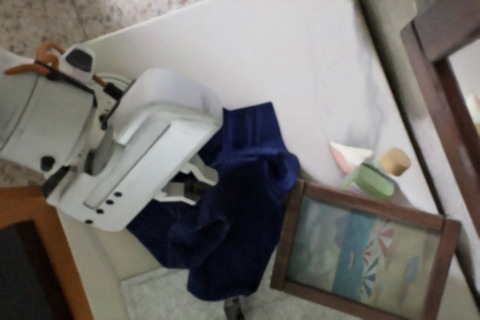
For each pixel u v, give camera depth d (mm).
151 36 730
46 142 444
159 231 715
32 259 1298
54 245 1385
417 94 679
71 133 449
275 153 689
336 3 728
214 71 727
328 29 727
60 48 510
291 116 724
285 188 673
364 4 759
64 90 452
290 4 728
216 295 699
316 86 724
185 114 456
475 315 712
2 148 443
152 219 717
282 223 717
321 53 726
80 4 1627
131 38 730
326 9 728
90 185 518
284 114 724
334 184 720
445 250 628
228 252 709
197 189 562
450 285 714
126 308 719
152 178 517
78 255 722
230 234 714
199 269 699
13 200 1148
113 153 481
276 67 726
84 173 508
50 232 1387
